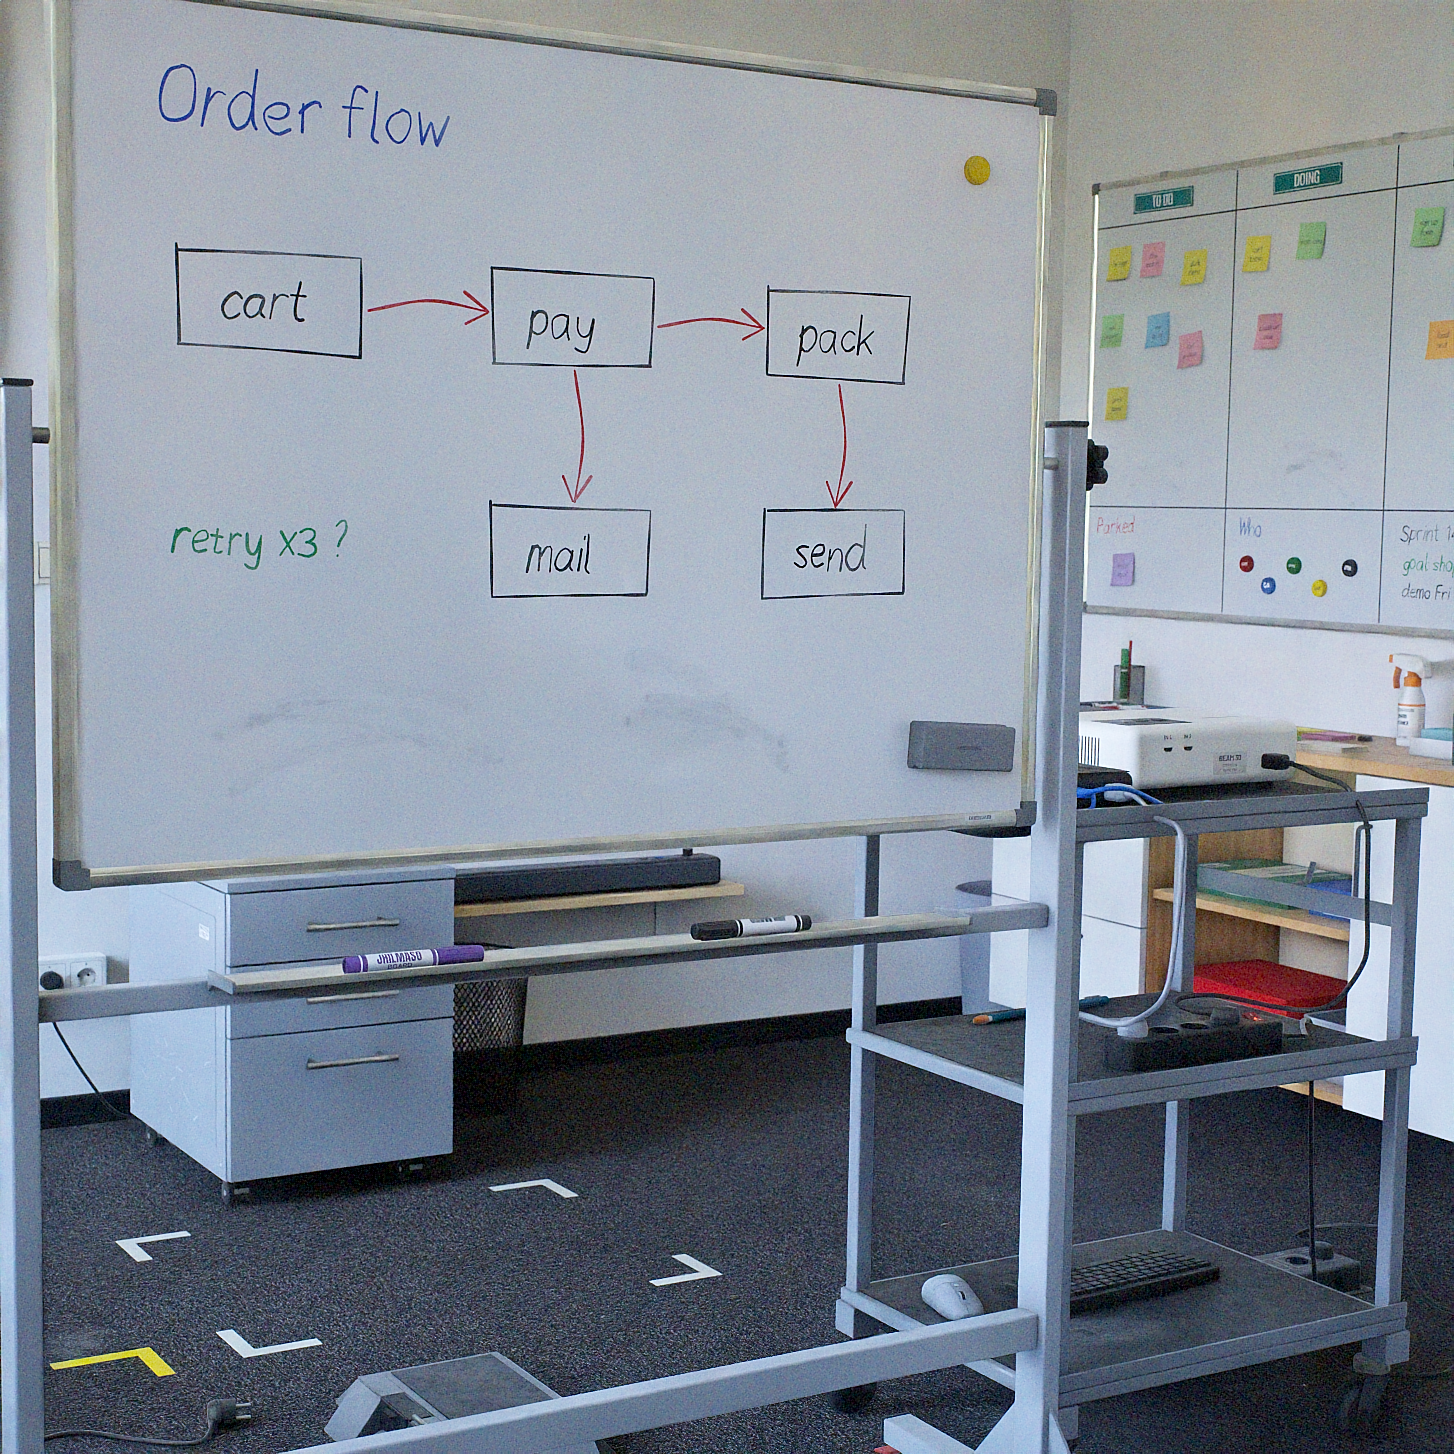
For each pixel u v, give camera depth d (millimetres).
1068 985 2647
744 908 5478
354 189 2162
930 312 2494
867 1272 3282
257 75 2107
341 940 4193
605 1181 4393
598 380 2305
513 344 2256
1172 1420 3279
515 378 2260
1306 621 5102
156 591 2103
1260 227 5183
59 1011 2088
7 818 2039
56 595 2058
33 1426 2096
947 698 2550
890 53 5470
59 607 2057
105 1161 4474
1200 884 3523
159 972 4416
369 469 2194
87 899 4700
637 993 5354
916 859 5712
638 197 2309
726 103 2349
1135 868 5004
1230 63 5264
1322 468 5052
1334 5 4994
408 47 2176
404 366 2202
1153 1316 3190
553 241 2267
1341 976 5049
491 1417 2354
